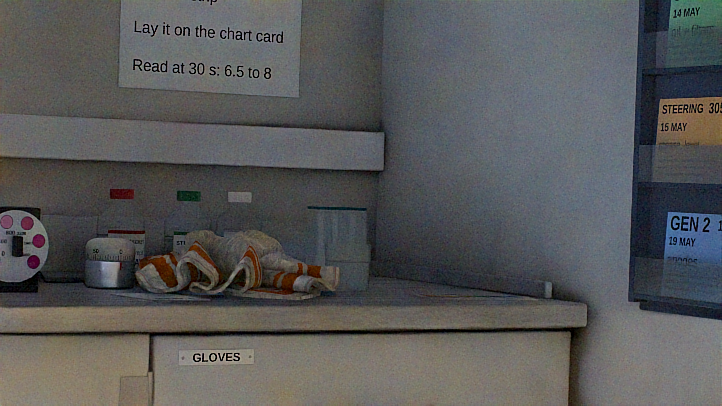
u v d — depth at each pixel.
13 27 2.505
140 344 1.993
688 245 2.088
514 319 2.197
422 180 2.664
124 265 2.210
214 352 2.034
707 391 2.070
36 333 1.938
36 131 2.489
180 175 2.630
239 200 2.505
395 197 2.736
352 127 2.763
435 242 2.626
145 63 2.596
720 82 2.050
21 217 2.082
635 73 2.207
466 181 2.553
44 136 2.495
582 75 2.306
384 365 2.141
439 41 2.630
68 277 2.345
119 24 2.579
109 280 2.202
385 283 2.531
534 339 2.241
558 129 2.352
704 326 2.078
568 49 2.336
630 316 2.204
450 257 2.587
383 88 2.778
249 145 2.643
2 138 2.467
